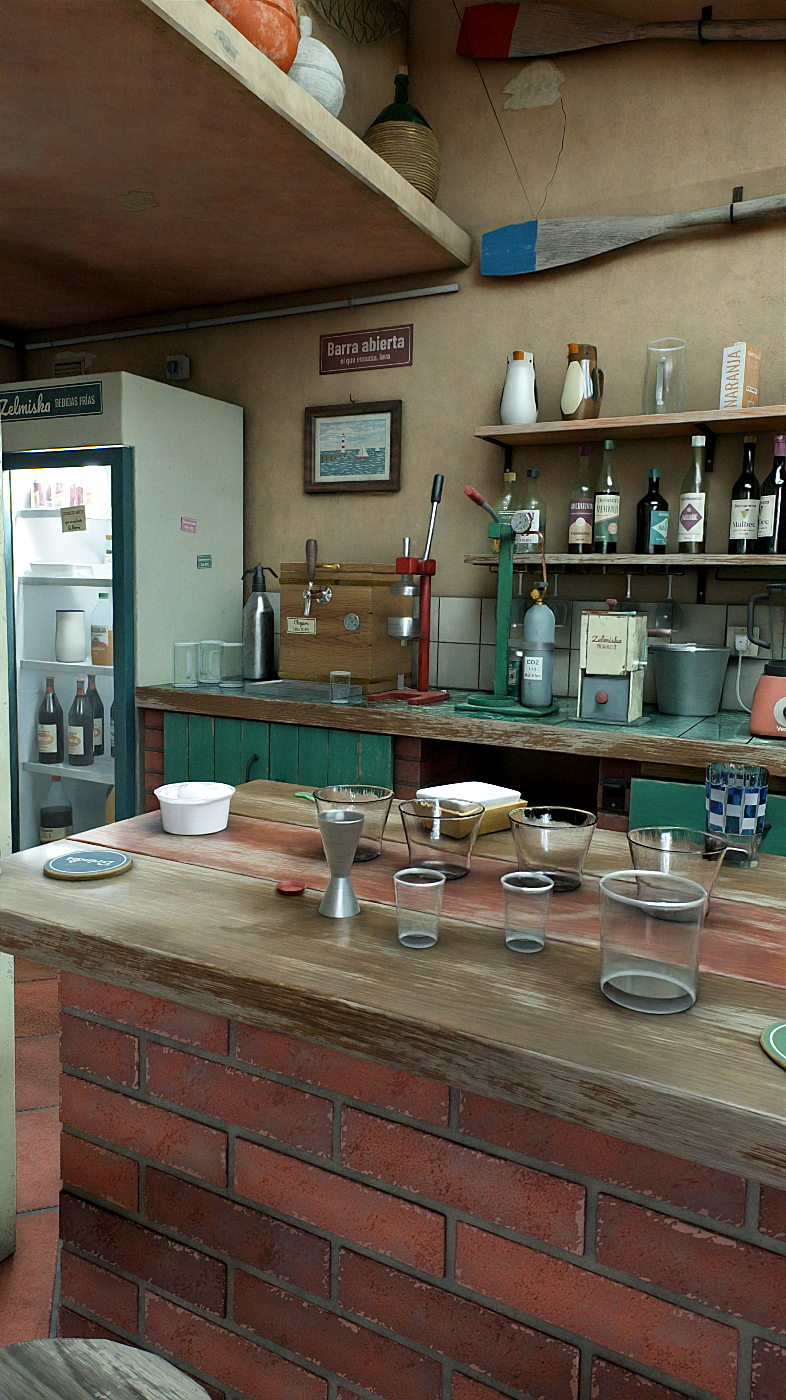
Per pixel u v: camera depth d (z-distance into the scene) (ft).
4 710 5.186
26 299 10.948
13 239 9.038
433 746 8.191
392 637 9.498
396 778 8.103
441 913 2.877
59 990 3.518
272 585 10.906
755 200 7.936
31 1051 7.878
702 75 8.253
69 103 6.453
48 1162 6.407
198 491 10.195
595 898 3.049
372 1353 2.968
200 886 3.074
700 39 8.054
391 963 2.483
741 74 8.108
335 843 2.799
